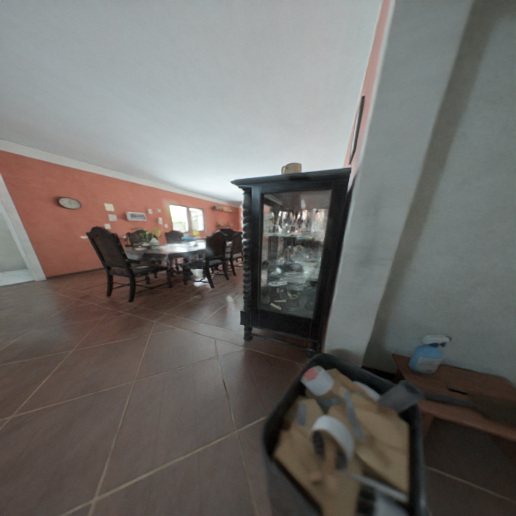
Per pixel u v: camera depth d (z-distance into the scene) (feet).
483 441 2.080
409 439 1.344
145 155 7.987
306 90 4.135
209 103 4.605
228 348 3.636
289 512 1.147
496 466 1.860
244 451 1.959
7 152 6.716
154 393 2.631
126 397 2.564
